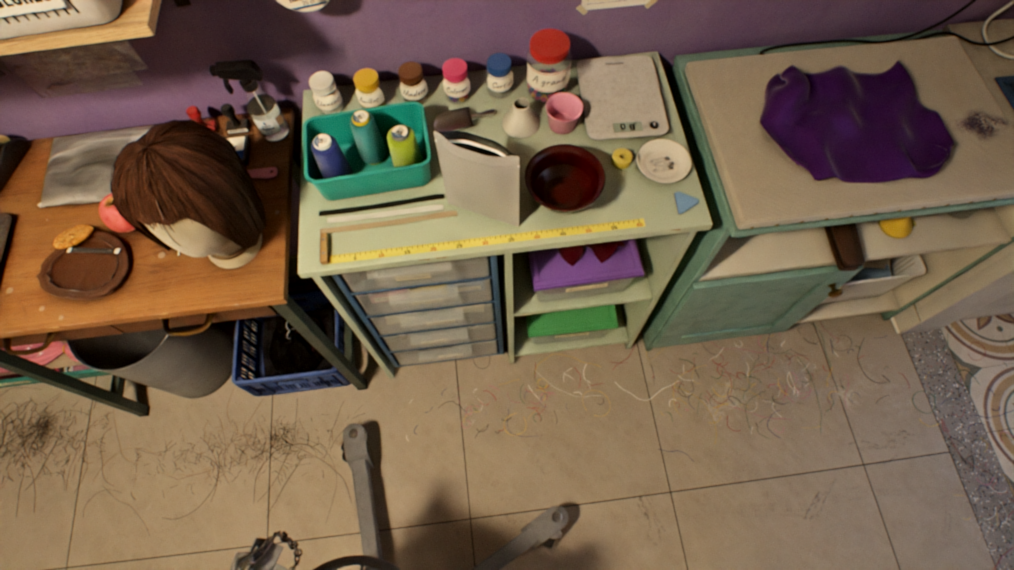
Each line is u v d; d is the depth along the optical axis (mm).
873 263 1715
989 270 1506
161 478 1746
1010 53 1254
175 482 1740
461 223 1115
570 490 1706
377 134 1107
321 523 1684
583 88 1223
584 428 1779
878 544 1624
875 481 1694
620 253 1409
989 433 1741
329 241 1106
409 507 1697
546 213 1120
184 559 1651
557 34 1141
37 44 743
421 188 1150
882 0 1228
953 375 1817
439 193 1145
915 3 1245
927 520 1646
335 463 1754
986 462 1706
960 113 1173
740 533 1646
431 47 1205
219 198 931
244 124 1260
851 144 1144
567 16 1175
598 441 1762
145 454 1776
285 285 1121
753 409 1790
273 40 1139
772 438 1753
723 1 1185
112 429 1810
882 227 1402
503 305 1744
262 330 1923
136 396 1853
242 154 1223
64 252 1142
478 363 1872
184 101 1253
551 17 1172
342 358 1590
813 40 1314
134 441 1794
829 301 1802
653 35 1247
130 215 924
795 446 1741
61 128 1276
